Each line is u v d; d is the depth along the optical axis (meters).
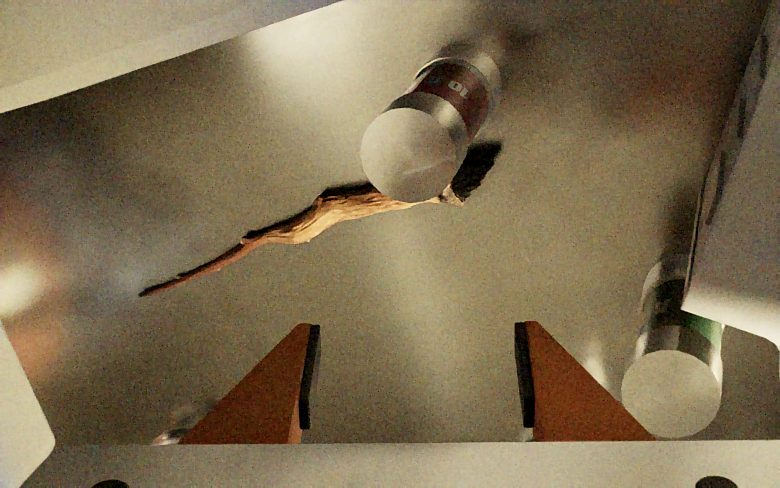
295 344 0.288
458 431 0.405
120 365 0.428
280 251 0.399
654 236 0.367
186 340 0.418
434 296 0.391
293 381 0.271
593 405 0.258
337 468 0.206
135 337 0.422
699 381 0.316
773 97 0.271
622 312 0.378
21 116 0.405
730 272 0.286
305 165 0.387
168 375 0.424
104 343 0.426
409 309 0.394
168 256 0.409
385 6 0.364
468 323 0.391
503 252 0.380
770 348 0.370
